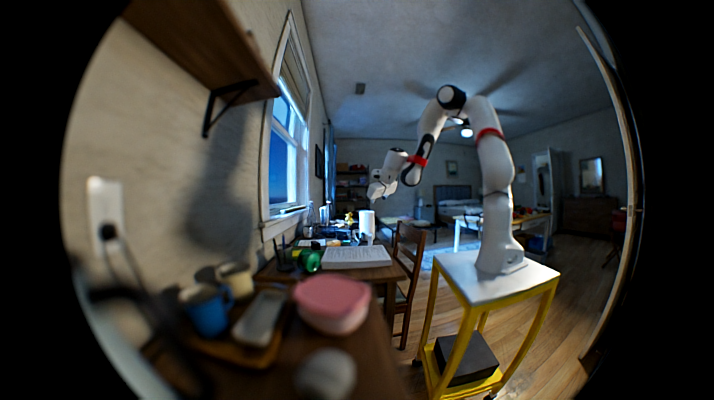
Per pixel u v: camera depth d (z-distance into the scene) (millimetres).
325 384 112
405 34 1246
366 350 203
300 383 112
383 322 274
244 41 198
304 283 324
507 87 1705
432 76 1931
